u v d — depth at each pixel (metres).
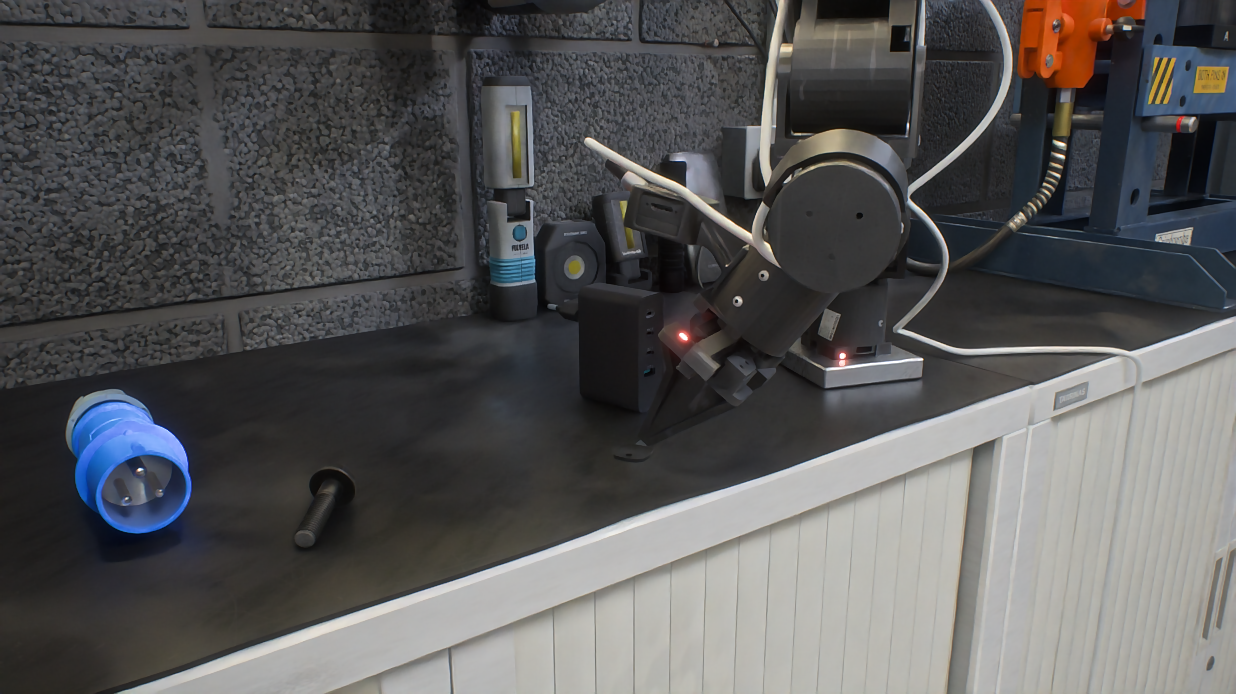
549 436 0.617
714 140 1.122
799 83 0.478
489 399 0.691
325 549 0.467
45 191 0.727
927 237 1.208
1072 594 0.885
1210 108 1.130
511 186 0.883
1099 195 1.089
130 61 0.742
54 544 0.473
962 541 0.750
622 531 0.498
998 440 0.721
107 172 0.749
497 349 0.822
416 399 0.691
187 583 0.435
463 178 0.942
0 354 0.734
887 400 0.685
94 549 0.468
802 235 0.442
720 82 1.107
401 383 0.729
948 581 0.743
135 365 0.794
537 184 0.989
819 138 0.452
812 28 0.480
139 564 0.453
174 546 0.471
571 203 1.020
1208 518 1.057
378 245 0.899
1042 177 1.201
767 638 0.621
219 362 0.786
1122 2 1.014
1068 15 1.007
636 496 0.525
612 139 1.033
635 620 0.542
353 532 0.485
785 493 0.572
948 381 0.729
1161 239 1.146
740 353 0.530
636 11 1.021
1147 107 1.037
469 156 0.940
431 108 0.900
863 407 0.671
